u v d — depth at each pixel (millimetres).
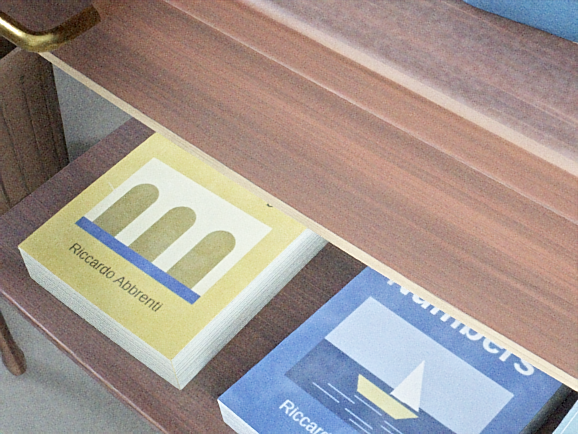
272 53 311
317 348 812
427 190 344
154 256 851
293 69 310
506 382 803
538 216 318
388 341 823
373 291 857
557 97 281
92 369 815
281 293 891
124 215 880
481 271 354
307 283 901
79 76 472
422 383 797
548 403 799
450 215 345
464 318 390
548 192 273
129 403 797
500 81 284
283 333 861
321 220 398
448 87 281
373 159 352
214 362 833
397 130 335
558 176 267
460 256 356
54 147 1152
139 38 402
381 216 370
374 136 344
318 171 378
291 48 304
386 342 822
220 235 874
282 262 875
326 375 794
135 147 1004
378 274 871
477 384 800
